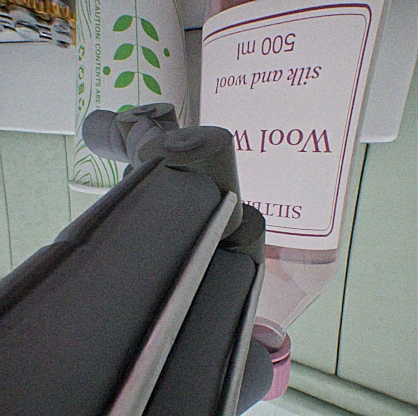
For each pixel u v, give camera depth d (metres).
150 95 0.146
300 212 0.111
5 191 0.355
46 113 0.271
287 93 0.104
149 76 0.145
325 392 0.238
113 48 0.140
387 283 0.213
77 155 0.157
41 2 0.176
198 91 0.212
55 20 0.181
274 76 0.105
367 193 0.207
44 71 0.262
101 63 0.142
